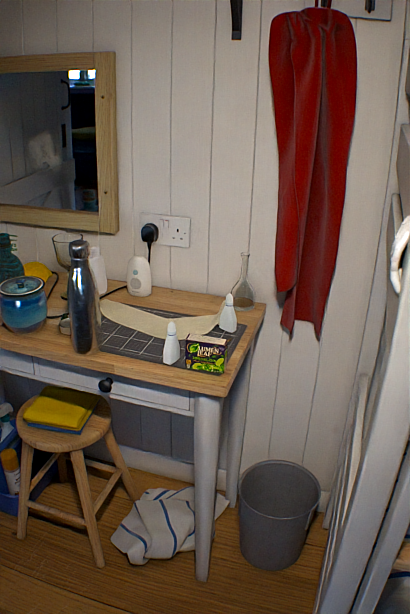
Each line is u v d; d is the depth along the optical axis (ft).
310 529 5.522
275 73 3.709
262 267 4.744
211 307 4.738
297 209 4.003
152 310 4.638
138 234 4.974
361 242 4.372
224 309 4.285
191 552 5.231
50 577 4.848
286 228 4.099
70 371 4.215
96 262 4.761
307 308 4.753
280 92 3.801
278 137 3.975
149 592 4.773
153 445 6.082
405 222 1.790
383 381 1.870
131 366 3.863
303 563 5.113
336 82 3.605
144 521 5.105
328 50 3.497
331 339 4.836
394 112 3.844
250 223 4.612
